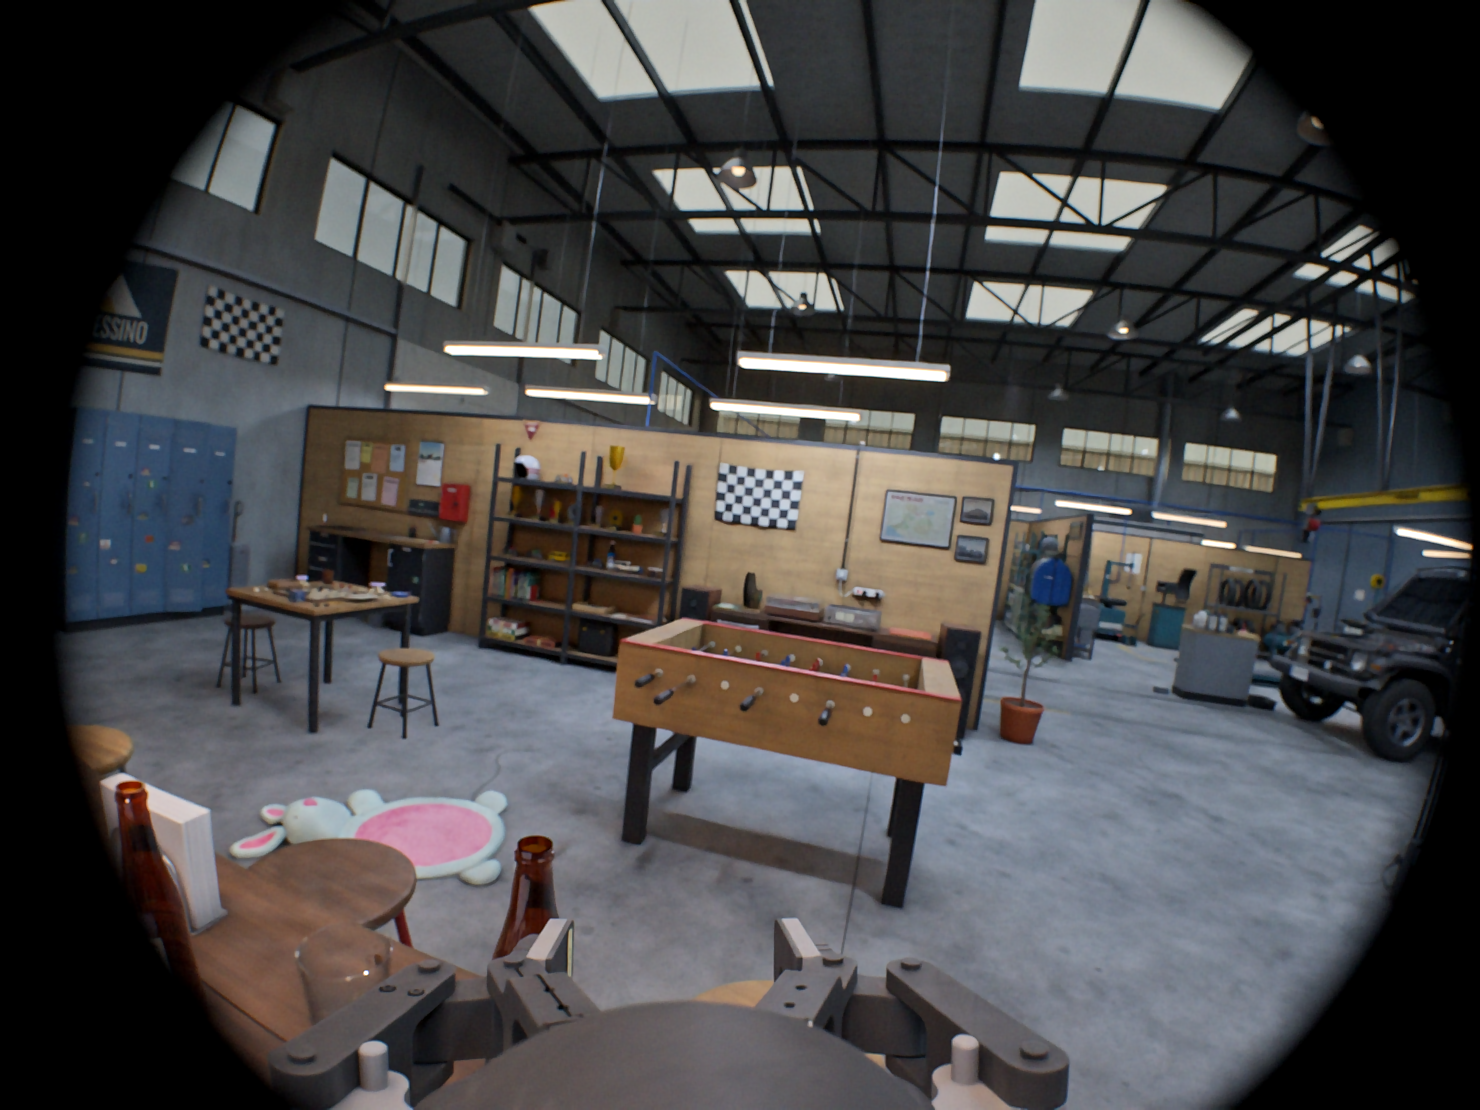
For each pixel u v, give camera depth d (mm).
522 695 4495
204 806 2316
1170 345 10454
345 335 6783
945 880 2672
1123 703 6565
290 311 6034
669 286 14439
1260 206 7318
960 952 2168
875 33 5920
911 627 5088
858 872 2672
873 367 4243
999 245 10365
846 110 7331
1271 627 11631
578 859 2501
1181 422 15750
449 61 6797
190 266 4847
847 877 2622
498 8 4486
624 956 1961
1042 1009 1880
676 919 2198
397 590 5759
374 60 6182
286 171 5573
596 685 4984
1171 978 2043
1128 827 3376
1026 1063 96
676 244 12086
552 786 3127
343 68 5816
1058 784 3976
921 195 9143
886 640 4691
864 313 14783
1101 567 12760
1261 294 10096
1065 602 9069
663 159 8972
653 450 5532
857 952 2124
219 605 5321
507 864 2383
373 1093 88
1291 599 11862
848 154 8317
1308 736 5790
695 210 8249
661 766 3560
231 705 3413
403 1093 90
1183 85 5736
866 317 11680
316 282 6268
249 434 5836
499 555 5644
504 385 9719
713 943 2090
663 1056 57
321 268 6290
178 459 4730
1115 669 8709
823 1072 59
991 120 7079
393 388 7074
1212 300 10824
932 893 2557
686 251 12381
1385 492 5711
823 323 15906
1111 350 14252
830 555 5212
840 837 2975
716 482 5411
